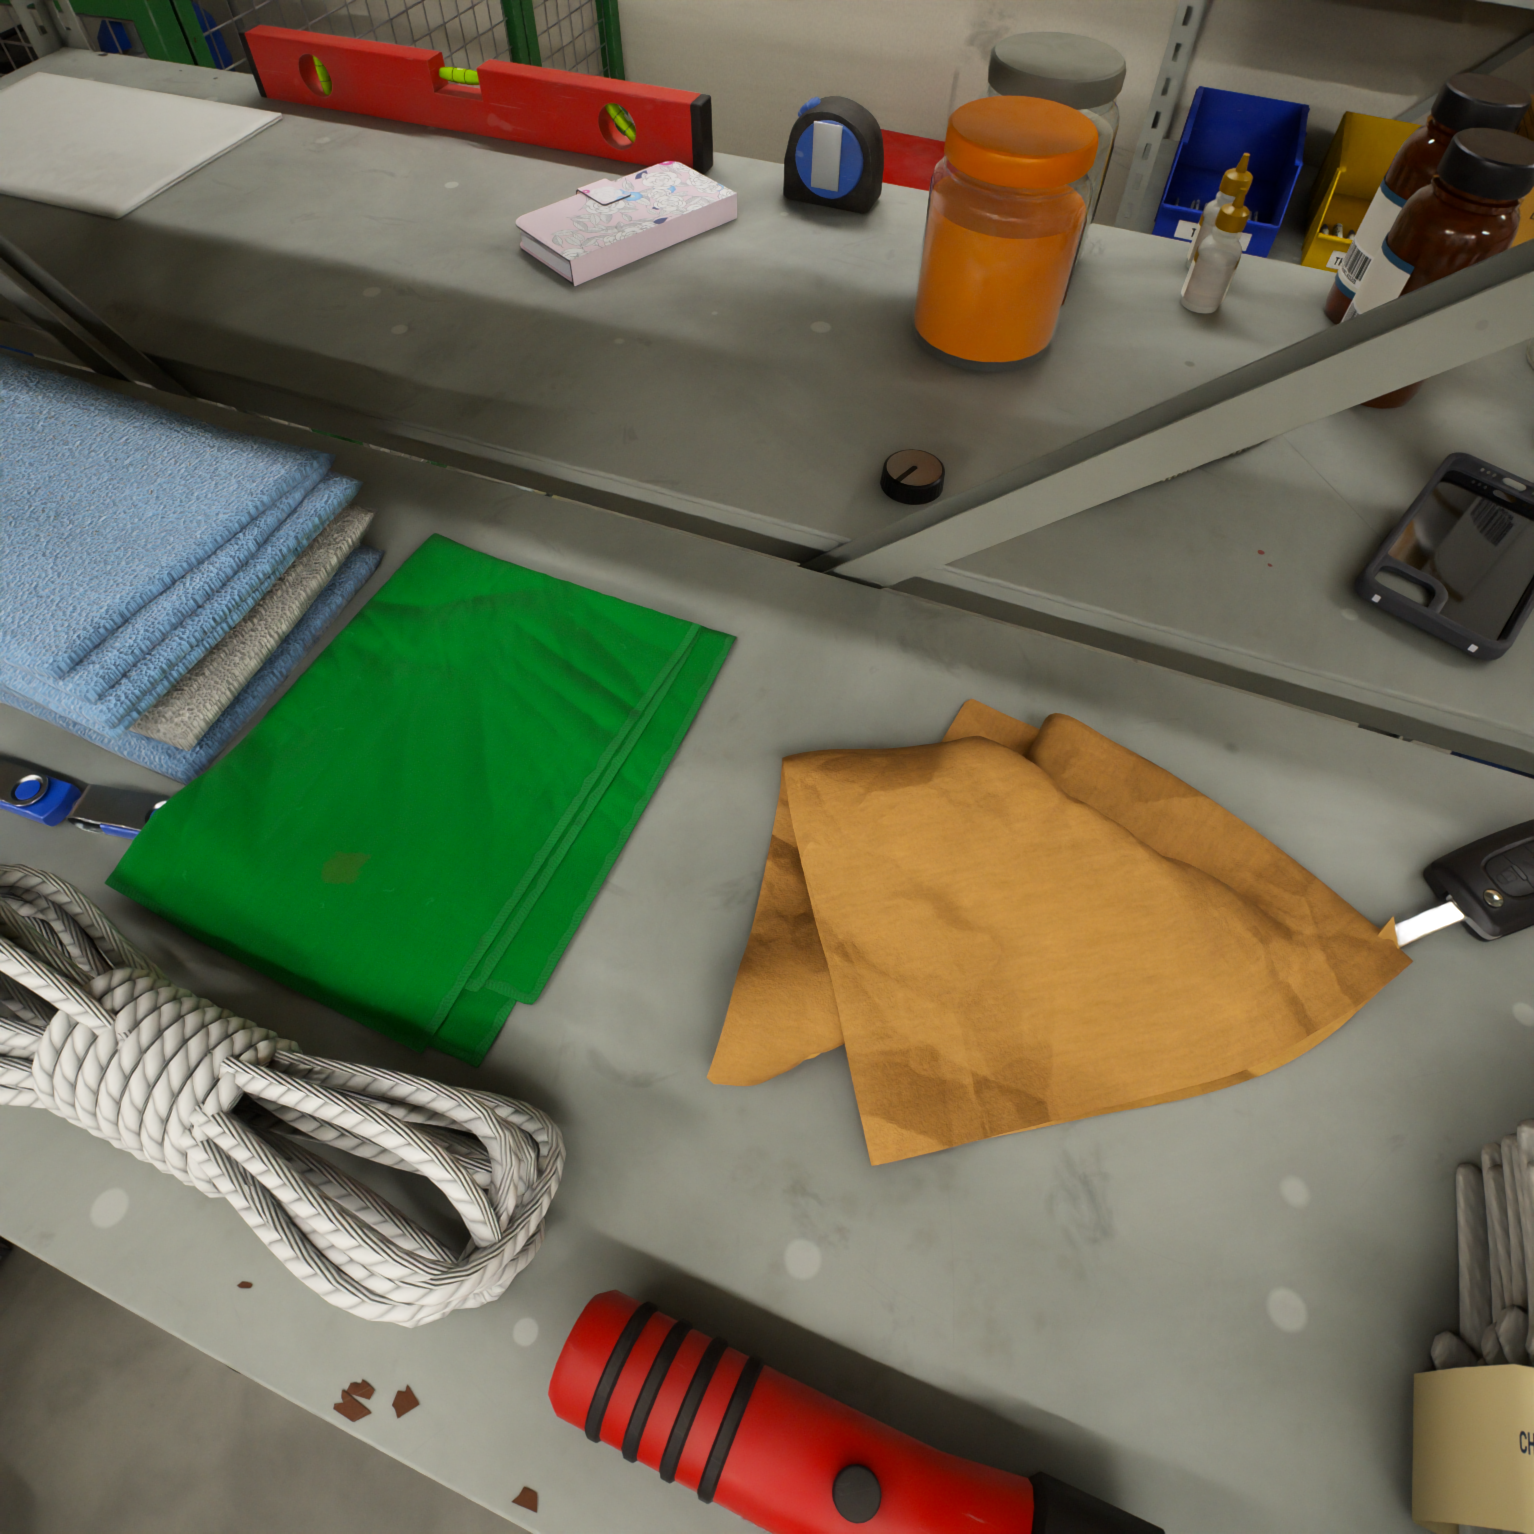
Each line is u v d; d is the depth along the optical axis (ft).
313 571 1.492
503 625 1.545
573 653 1.511
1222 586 1.622
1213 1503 0.910
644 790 1.373
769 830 1.345
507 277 2.183
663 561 1.650
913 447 1.830
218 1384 3.983
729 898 1.284
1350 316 1.858
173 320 2.089
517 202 2.392
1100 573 1.638
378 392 1.930
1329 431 1.870
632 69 7.634
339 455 1.815
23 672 1.273
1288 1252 1.038
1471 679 1.507
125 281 2.186
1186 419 1.200
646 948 1.243
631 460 1.806
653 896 1.286
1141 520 1.715
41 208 2.399
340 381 1.953
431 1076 1.147
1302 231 5.822
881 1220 1.058
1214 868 1.279
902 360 1.996
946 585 1.680
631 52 7.533
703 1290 1.018
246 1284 1.016
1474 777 1.399
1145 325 2.079
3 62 6.696
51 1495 3.750
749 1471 0.826
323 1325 0.996
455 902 1.264
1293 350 1.147
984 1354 0.984
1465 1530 0.881
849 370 1.974
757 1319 1.003
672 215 2.225
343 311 2.104
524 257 2.235
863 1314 1.005
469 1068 1.153
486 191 2.426
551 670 1.491
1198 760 1.415
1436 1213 1.059
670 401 1.911
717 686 1.492
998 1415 0.953
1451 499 1.744
